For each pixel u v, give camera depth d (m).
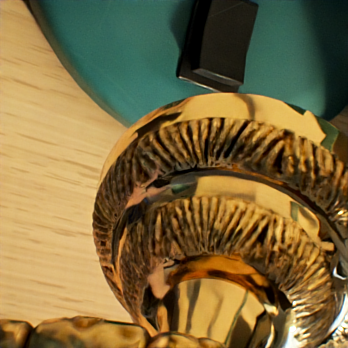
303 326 0.119
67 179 0.270
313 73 0.290
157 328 0.123
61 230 0.270
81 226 0.273
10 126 0.261
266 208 0.117
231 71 0.264
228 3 0.266
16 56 0.262
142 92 0.262
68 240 0.271
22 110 0.263
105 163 0.137
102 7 0.252
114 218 0.130
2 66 0.260
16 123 0.262
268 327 0.116
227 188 0.118
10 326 0.069
